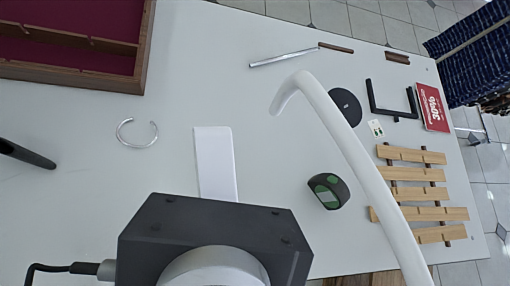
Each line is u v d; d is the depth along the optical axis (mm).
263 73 514
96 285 323
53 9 405
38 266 118
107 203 354
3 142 264
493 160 2078
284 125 493
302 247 131
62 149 356
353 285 1314
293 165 472
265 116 484
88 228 338
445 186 592
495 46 1103
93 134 375
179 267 106
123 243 111
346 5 2046
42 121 358
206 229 129
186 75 455
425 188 552
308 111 523
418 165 583
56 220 329
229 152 184
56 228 327
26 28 355
